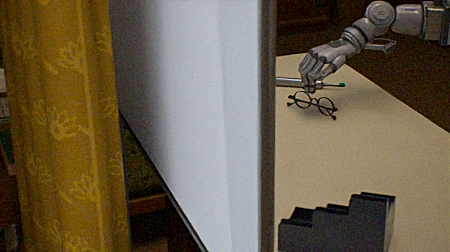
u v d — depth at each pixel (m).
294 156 1.751
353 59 4.784
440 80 4.443
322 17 5.243
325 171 1.684
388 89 4.337
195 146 1.398
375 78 4.491
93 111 1.442
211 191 1.345
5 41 1.541
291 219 1.401
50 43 1.374
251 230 1.179
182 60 1.398
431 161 1.716
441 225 1.480
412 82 4.424
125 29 1.805
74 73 1.394
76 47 1.383
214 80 1.243
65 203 1.491
